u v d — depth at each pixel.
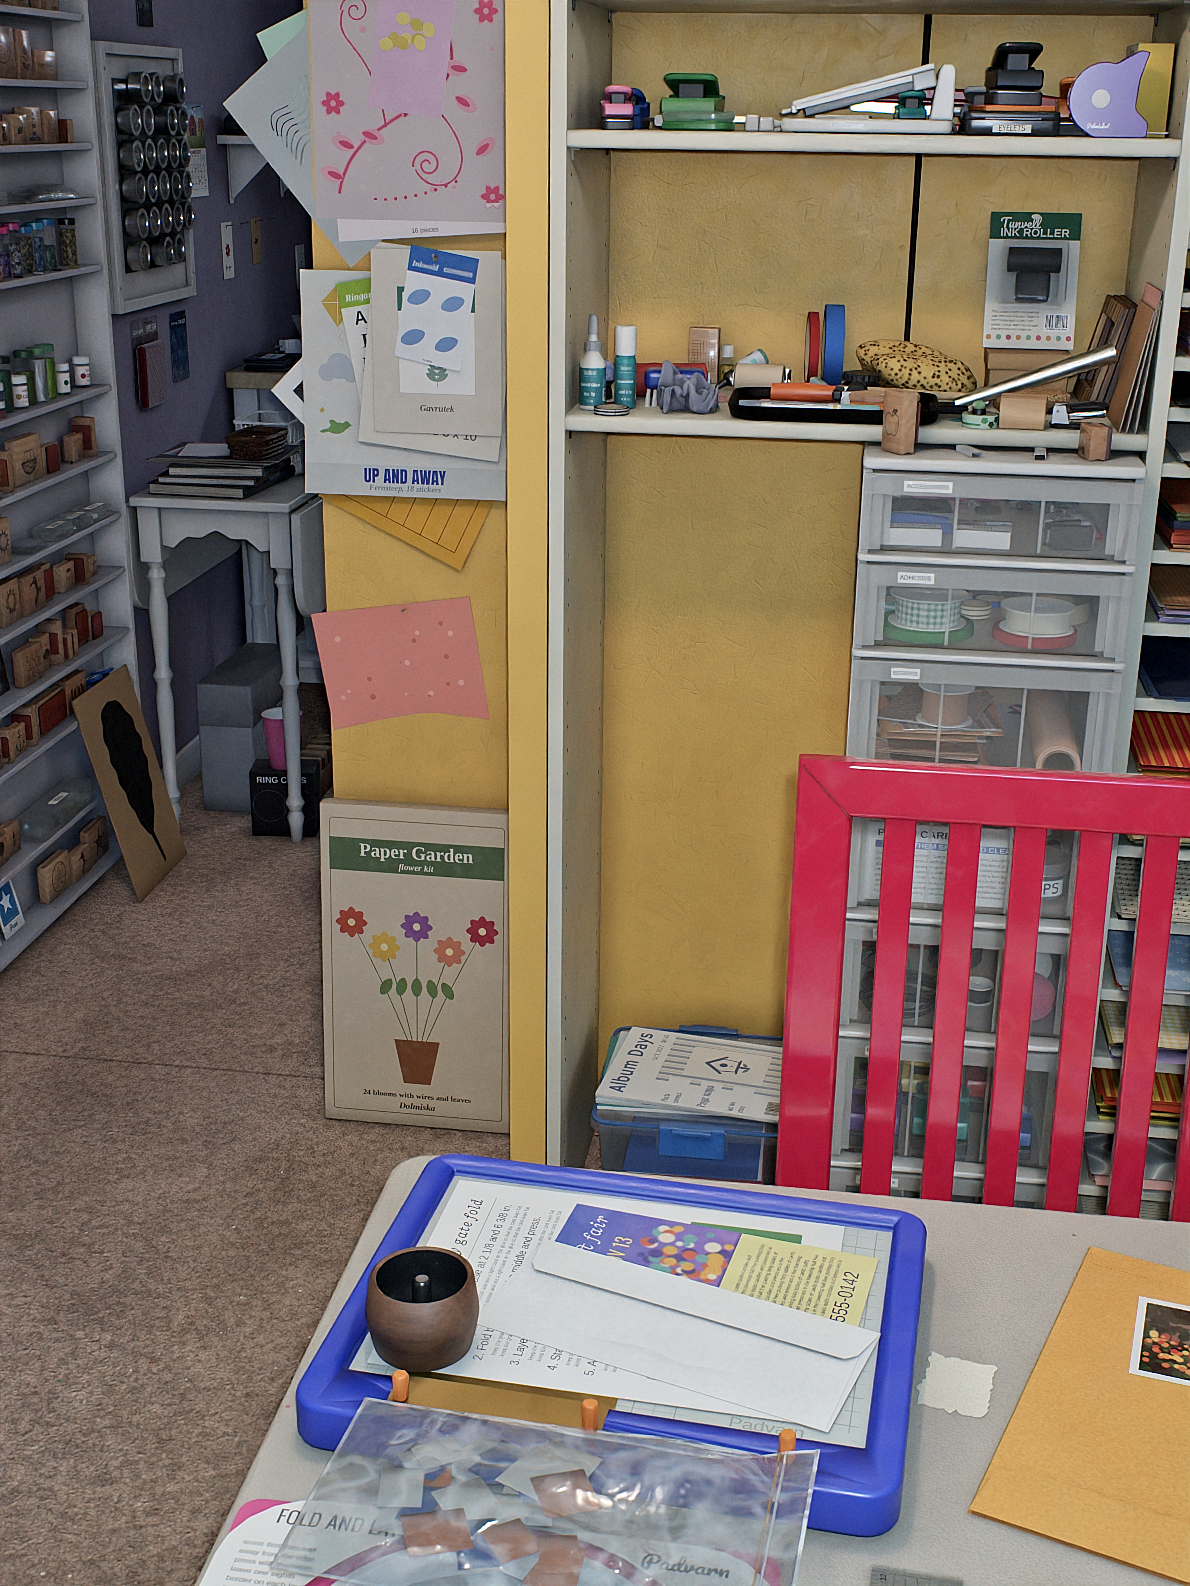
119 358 3.886
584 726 2.540
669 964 2.843
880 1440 1.087
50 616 3.614
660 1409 1.120
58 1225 2.659
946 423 2.198
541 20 2.075
